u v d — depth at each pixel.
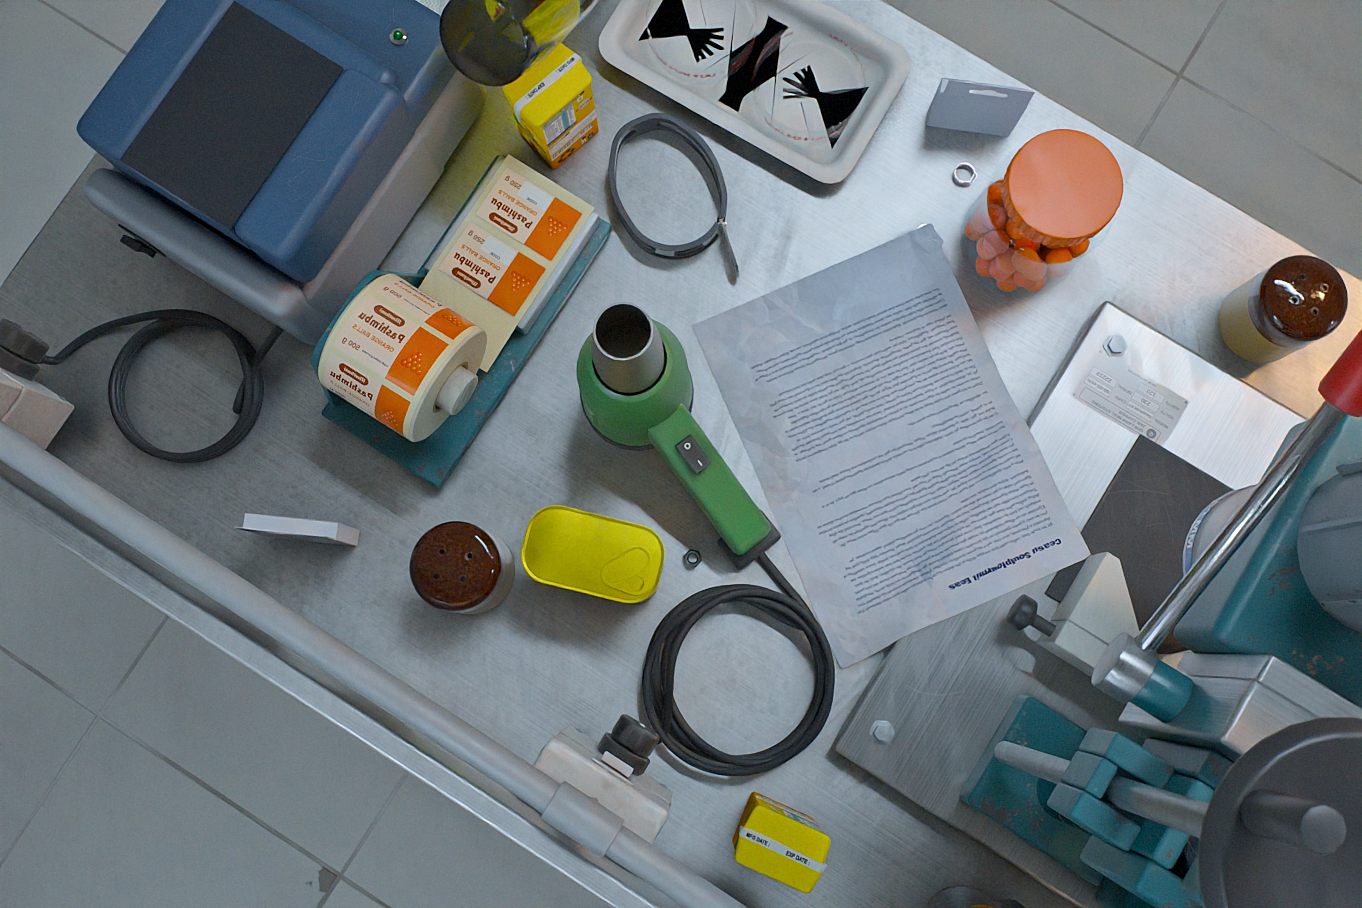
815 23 1.107
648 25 1.118
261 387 1.061
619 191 1.100
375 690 0.822
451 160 1.103
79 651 1.888
